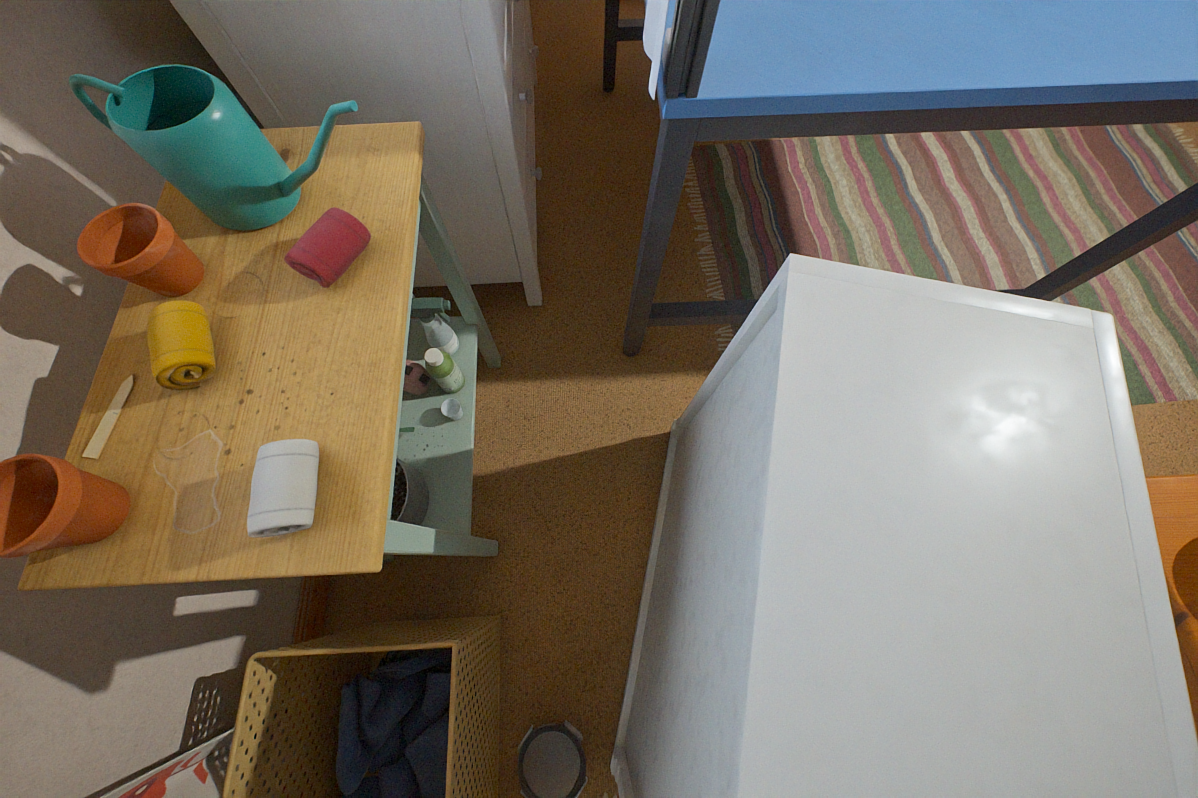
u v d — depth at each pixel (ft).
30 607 1.711
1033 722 1.150
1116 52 1.913
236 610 2.711
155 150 1.468
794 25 2.003
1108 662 1.195
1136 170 5.010
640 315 3.558
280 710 2.408
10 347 1.691
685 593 2.351
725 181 5.028
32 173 1.789
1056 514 1.331
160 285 1.635
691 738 1.728
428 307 2.824
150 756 2.143
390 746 2.803
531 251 3.707
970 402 1.458
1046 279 3.486
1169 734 1.138
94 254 1.557
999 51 1.925
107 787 1.948
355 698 2.678
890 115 1.988
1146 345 4.249
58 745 1.778
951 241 4.700
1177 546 2.148
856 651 1.212
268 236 1.827
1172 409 4.035
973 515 1.333
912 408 1.453
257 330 1.673
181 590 2.351
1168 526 2.181
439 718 2.896
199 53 2.648
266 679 2.326
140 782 1.767
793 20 2.016
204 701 2.456
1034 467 1.381
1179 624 2.056
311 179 1.933
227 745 2.284
